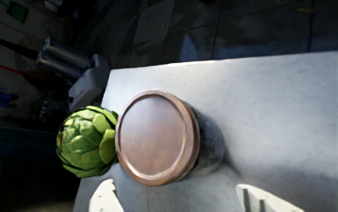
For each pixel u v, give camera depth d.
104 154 0.195
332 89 0.135
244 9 0.897
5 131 1.735
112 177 0.301
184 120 0.120
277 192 0.142
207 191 0.182
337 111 0.130
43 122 2.782
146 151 0.140
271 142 0.154
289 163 0.142
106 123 0.213
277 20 0.768
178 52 1.159
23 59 2.527
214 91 0.207
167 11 1.363
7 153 1.163
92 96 1.408
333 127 0.129
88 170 0.201
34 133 1.948
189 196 0.195
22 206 0.664
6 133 1.661
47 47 1.378
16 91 2.497
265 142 0.157
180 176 0.114
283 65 0.163
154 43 1.375
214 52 0.959
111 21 2.111
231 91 0.192
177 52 1.165
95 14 2.625
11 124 2.021
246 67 0.188
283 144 0.148
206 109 0.208
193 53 1.065
